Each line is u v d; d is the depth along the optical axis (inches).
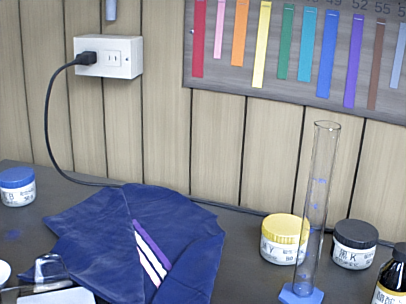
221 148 34.41
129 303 24.60
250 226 33.22
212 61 30.85
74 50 31.96
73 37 31.41
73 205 34.37
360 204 33.04
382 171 31.22
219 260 29.11
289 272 29.19
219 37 29.73
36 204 34.30
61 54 34.38
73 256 28.59
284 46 28.71
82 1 31.43
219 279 28.25
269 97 30.95
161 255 29.63
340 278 28.99
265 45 29.07
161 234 31.57
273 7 27.58
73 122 37.43
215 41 29.97
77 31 32.90
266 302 26.81
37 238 30.66
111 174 38.92
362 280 28.96
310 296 26.72
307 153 32.42
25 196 33.67
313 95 29.88
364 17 26.10
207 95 32.56
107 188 36.26
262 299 27.00
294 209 35.04
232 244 31.29
